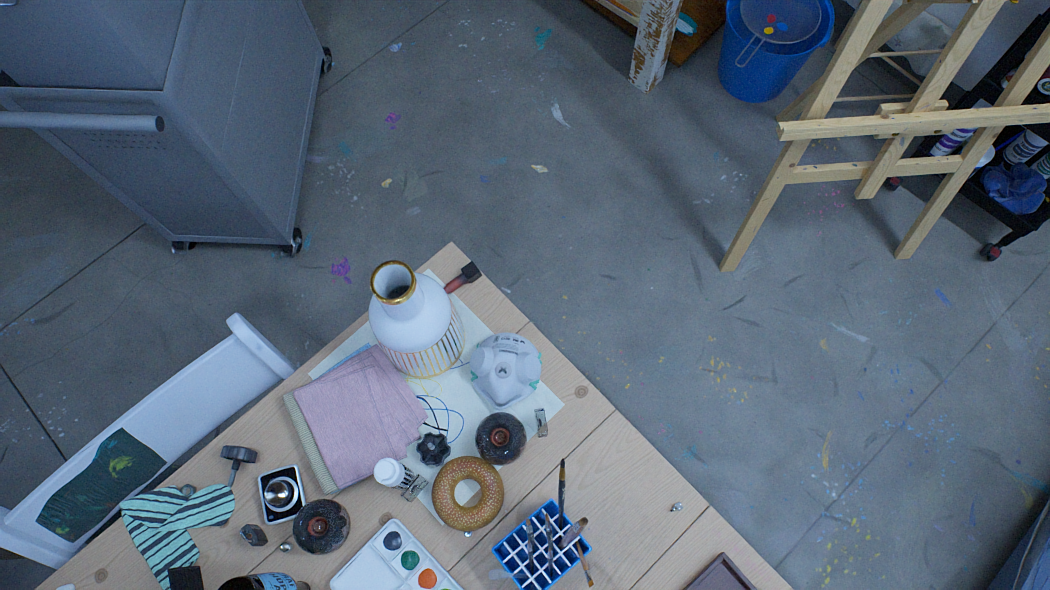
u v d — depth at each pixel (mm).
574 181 2019
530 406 1067
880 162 1506
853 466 1746
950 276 1908
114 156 1471
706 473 1745
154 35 1218
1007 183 1787
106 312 1906
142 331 1887
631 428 1055
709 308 1887
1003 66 1506
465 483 1031
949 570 1664
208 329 1886
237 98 1536
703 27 2074
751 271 1920
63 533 1059
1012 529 1693
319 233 1975
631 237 1958
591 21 2204
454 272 1141
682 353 1847
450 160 2047
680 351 1849
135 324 1894
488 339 1081
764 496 1725
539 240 1959
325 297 1912
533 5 2227
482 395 1062
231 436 1059
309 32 1968
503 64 2155
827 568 1669
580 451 1044
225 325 1889
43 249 1970
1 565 1696
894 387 1810
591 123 2081
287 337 1876
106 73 1214
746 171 2022
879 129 1361
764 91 2027
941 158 1560
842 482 1734
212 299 1914
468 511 989
